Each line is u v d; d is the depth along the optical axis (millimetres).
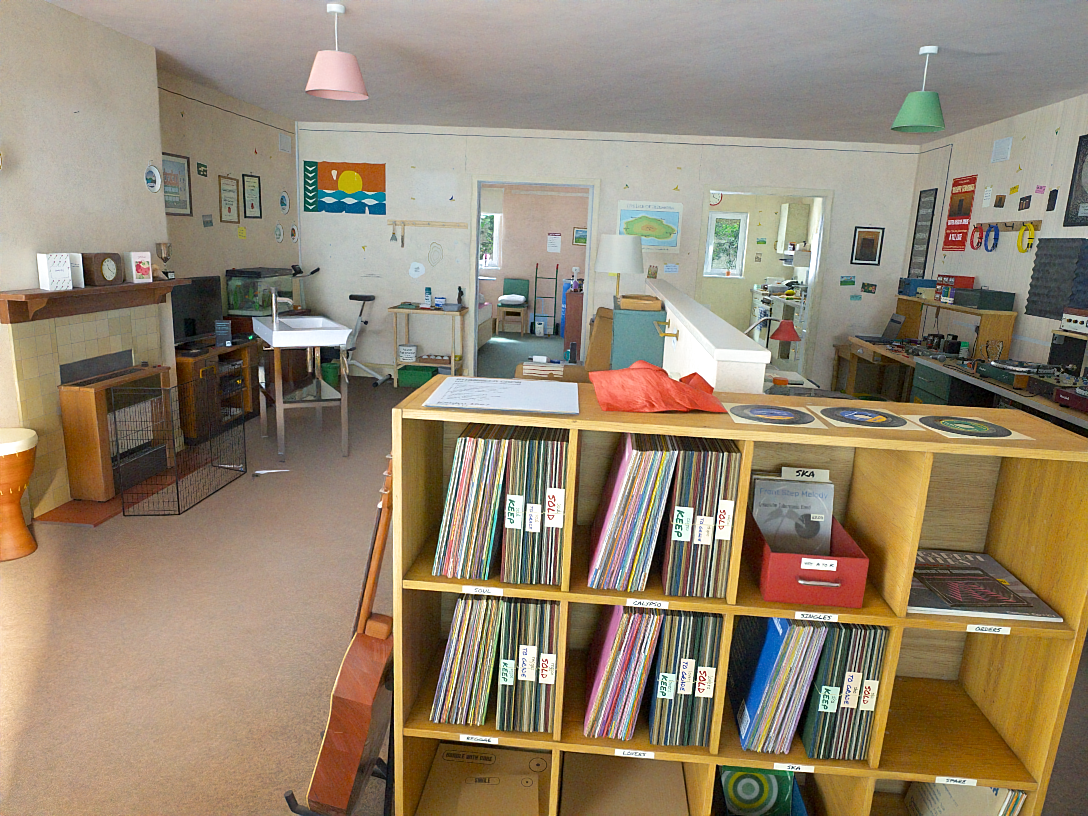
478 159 7052
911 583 1582
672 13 3268
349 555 3395
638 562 1498
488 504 1495
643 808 1776
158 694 2320
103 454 3774
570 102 5509
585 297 7424
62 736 2104
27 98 3391
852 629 1487
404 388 7106
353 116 6650
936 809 1783
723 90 4822
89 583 3007
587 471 1825
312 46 4152
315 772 1679
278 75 4985
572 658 1898
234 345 5360
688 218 7020
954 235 5926
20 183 3387
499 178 7061
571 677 1814
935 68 3964
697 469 1433
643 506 1468
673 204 7001
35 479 3574
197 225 5507
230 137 5895
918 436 1405
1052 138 4647
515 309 11213
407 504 1520
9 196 3329
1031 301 4738
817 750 1552
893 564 1492
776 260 10834
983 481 1752
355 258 7362
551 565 1517
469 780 1856
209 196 5645
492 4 3262
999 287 5193
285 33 3895
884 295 7034
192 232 5447
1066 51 3497
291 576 3161
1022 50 3528
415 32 3775
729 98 5070
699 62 4119
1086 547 1411
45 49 3476
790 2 3039
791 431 1398
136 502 3702
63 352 3712
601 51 3986
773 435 1386
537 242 11445
